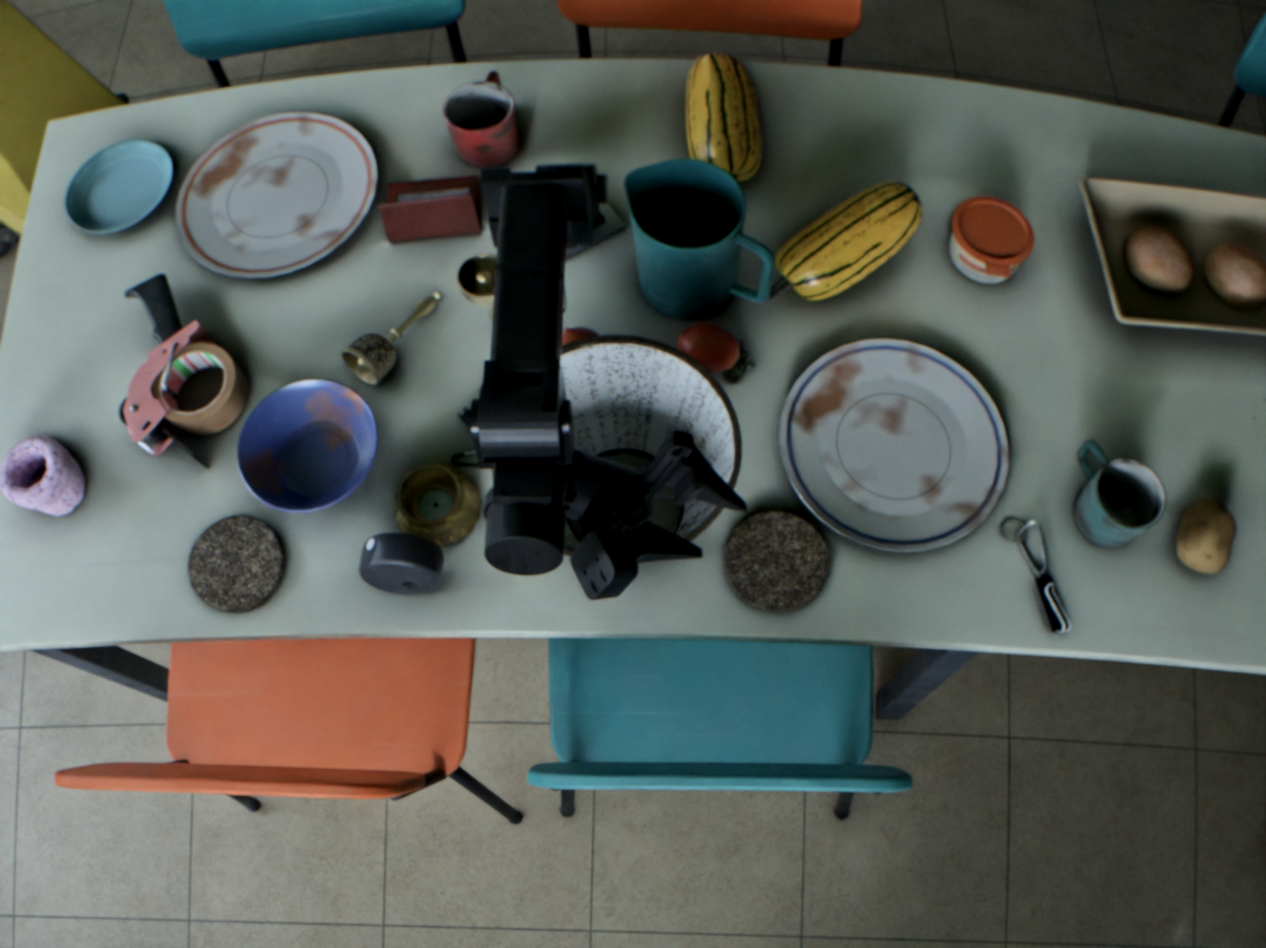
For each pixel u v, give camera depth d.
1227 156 1.328
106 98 1.789
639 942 2.185
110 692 2.257
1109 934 2.111
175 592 1.473
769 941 2.165
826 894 2.154
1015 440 1.378
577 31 1.521
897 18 2.076
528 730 2.191
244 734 1.766
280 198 1.440
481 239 1.427
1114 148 1.346
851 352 1.374
